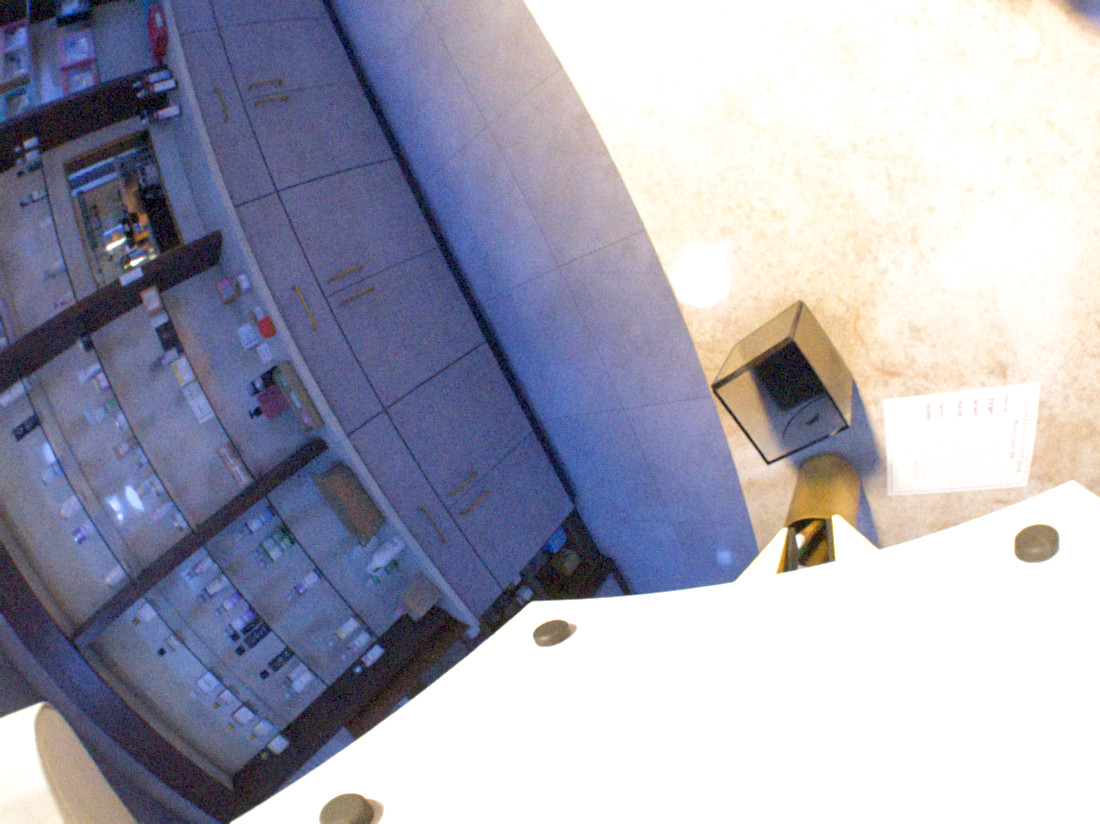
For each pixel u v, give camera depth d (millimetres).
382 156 1558
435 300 1697
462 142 1492
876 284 263
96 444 986
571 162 1306
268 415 1416
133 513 1064
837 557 79
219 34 988
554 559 2265
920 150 194
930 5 132
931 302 240
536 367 1904
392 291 1561
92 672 663
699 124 281
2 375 629
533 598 2106
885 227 238
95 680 661
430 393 1637
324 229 1370
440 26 1234
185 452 1259
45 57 611
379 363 1497
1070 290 157
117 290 931
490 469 1793
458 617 1667
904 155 204
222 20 983
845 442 339
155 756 717
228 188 1100
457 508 1655
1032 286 178
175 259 1091
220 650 1199
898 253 241
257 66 1132
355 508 1400
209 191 1133
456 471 1676
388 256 1558
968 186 183
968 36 128
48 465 822
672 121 291
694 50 248
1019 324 196
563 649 57
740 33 222
